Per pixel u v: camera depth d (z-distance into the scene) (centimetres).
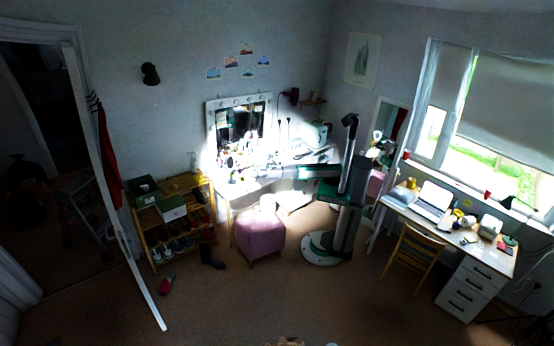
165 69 186.4
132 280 215.4
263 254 243.2
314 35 275.2
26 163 287.7
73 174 351.9
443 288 206.9
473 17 174.3
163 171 223.8
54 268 209.3
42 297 184.3
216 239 264.1
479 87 191.5
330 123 318.0
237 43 219.0
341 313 210.9
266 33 234.0
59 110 454.2
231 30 209.0
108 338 165.5
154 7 157.9
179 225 242.0
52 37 125.8
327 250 256.8
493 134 193.7
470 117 205.6
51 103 438.9
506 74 172.4
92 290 197.5
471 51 186.4
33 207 246.6
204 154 247.6
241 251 265.7
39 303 180.3
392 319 205.2
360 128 300.2
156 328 180.3
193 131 228.8
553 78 152.9
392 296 226.8
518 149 180.8
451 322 199.3
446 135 234.9
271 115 270.8
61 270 208.8
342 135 323.2
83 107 89.5
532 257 189.4
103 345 160.7
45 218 264.1
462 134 216.0
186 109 214.8
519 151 180.5
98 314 180.0
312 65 294.1
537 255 178.0
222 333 186.4
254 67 243.1
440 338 186.6
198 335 181.8
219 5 190.4
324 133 305.8
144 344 167.1
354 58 275.7
